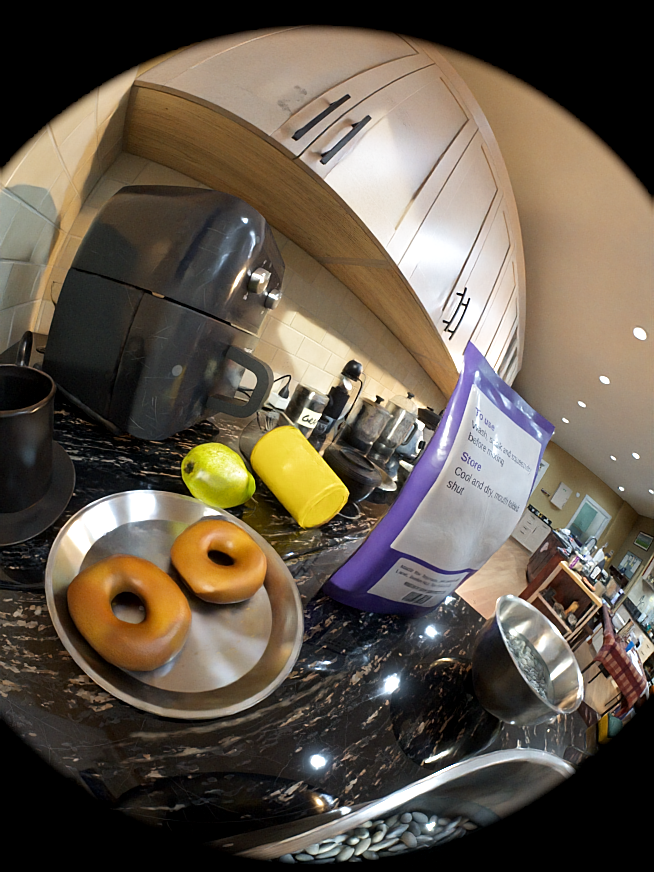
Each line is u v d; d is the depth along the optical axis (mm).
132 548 146
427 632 207
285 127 181
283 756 65
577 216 433
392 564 185
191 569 142
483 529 181
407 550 181
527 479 191
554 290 1173
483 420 168
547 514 4542
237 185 360
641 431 1243
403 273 521
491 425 172
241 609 154
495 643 134
